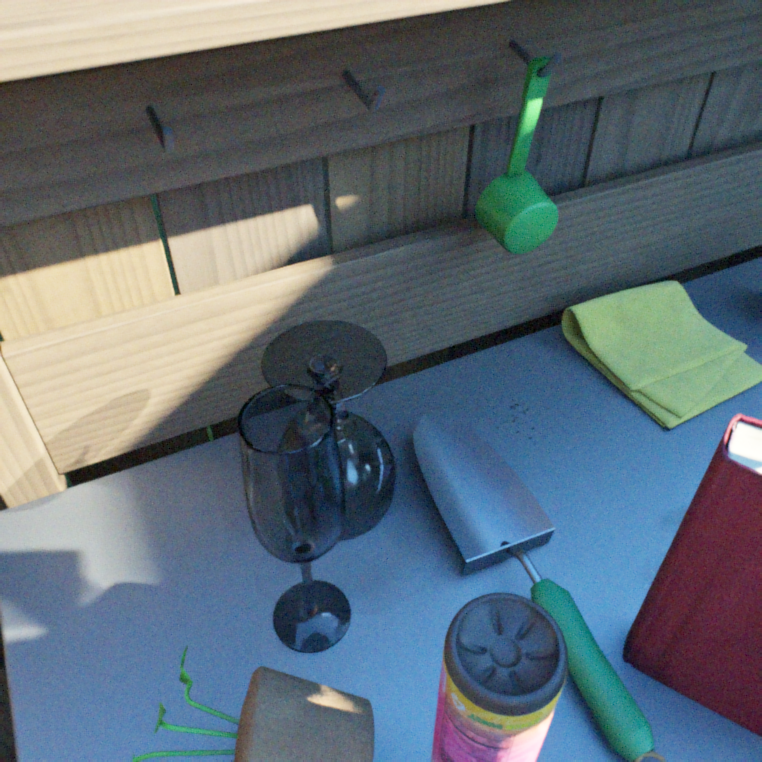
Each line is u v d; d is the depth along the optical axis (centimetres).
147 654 52.5
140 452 73.5
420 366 84.3
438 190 69.2
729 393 71.0
